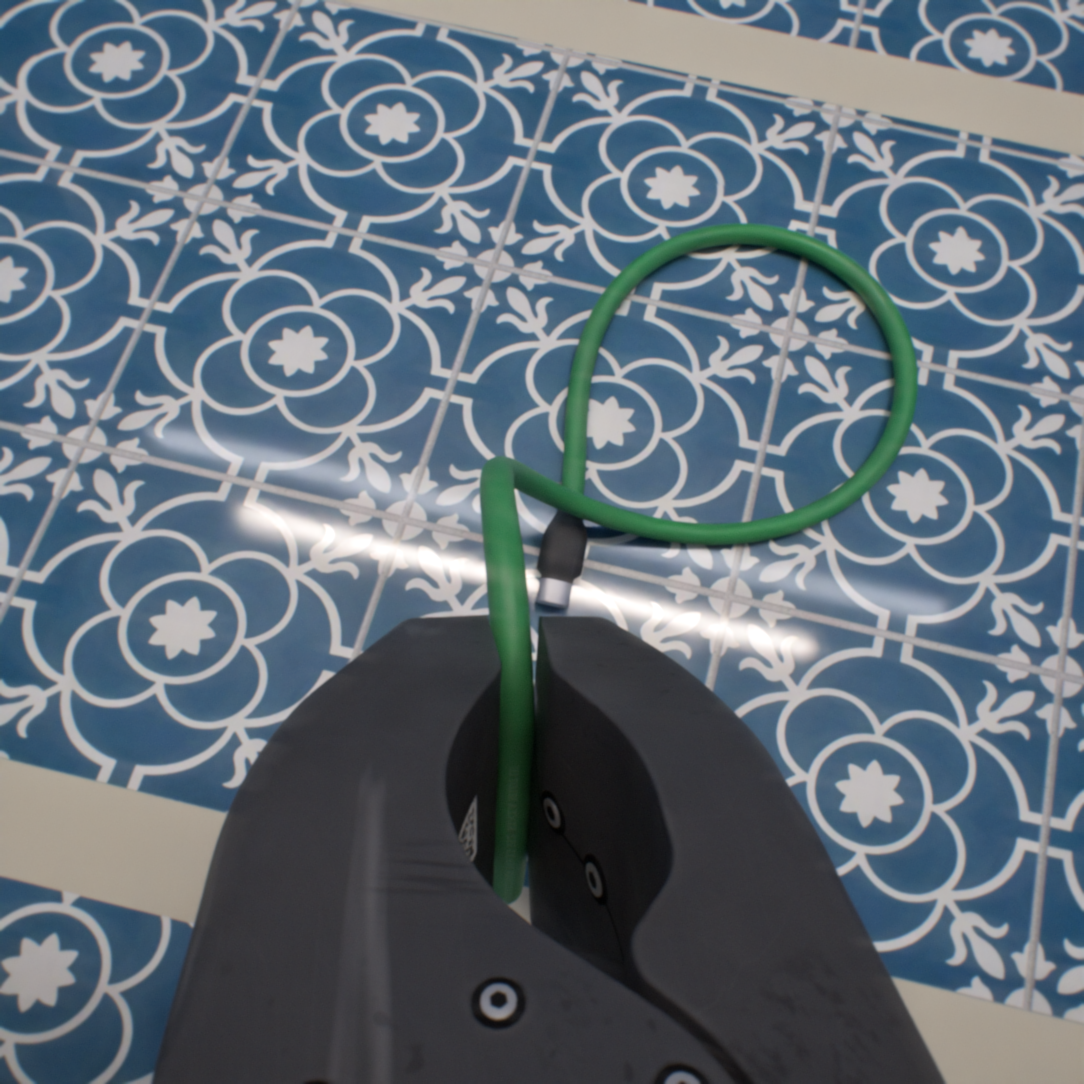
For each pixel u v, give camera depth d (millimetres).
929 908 236
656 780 93
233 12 315
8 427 264
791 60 321
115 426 266
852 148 311
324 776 92
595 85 313
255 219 290
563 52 317
